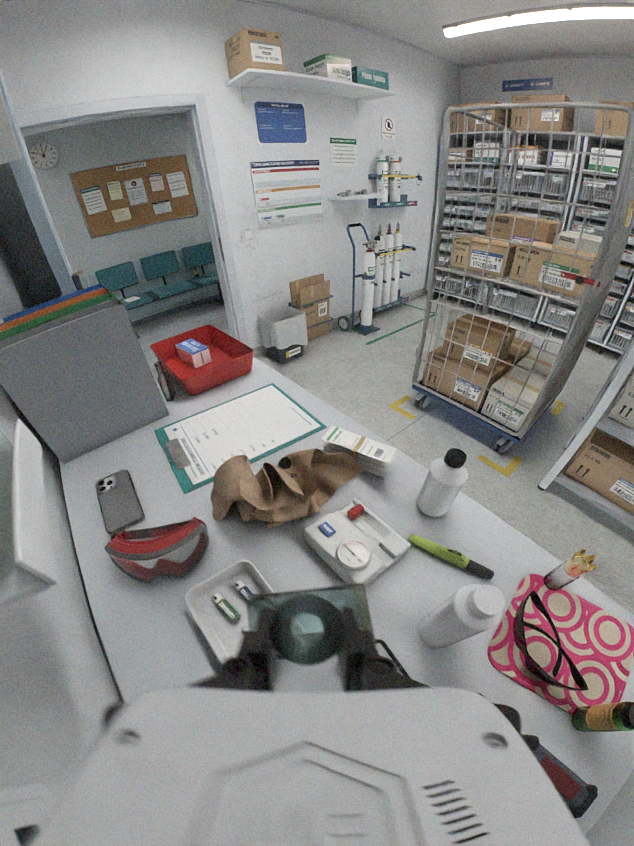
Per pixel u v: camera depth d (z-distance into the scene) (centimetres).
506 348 149.9
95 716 26.3
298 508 49.0
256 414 73.8
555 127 161.9
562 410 178.1
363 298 274.0
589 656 25.6
